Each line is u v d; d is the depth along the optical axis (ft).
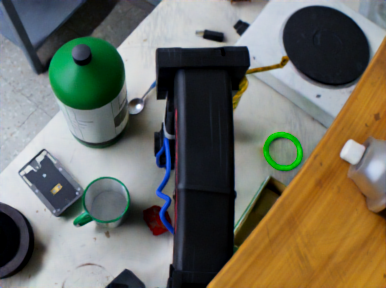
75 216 2.642
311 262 0.847
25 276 2.621
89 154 2.741
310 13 2.303
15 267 2.525
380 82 0.900
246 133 2.447
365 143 0.803
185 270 1.131
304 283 0.838
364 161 0.754
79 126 2.414
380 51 0.921
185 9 2.841
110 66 2.046
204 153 1.158
